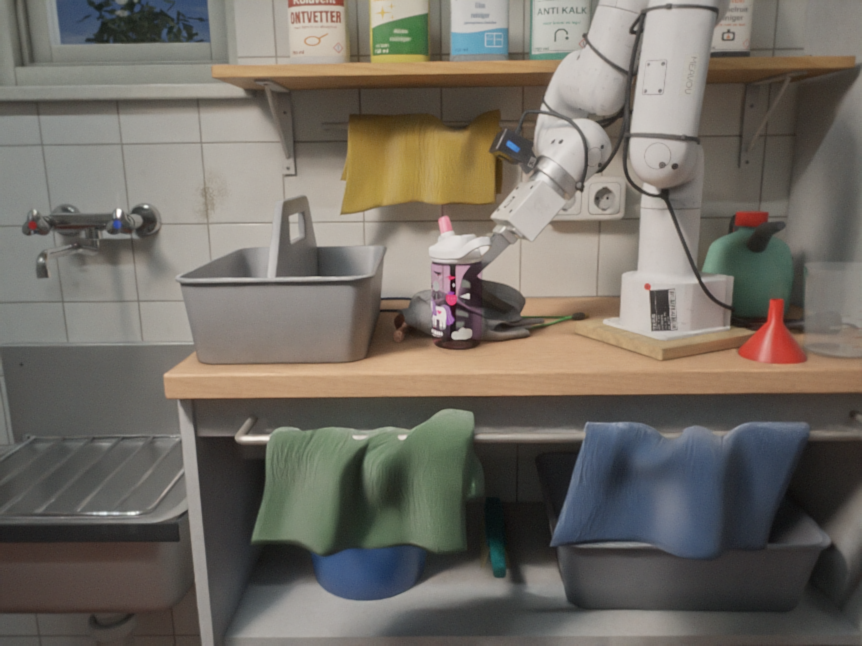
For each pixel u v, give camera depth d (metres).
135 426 1.410
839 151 1.147
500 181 1.290
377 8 1.131
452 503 0.858
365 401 0.931
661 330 0.969
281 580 1.189
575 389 0.883
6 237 1.351
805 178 1.254
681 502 0.827
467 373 0.880
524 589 1.155
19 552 1.116
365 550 1.095
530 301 1.323
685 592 1.077
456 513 0.863
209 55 1.468
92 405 1.401
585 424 0.935
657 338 0.955
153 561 1.123
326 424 0.939
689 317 0.963
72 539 1.082
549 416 0.933
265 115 1.295
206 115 1.297
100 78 1.428
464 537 0.874
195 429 0.939
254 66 1.084
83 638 1.545
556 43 1.137
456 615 1.091
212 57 1.469
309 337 0.911
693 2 0.806
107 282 1.368
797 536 1.125
